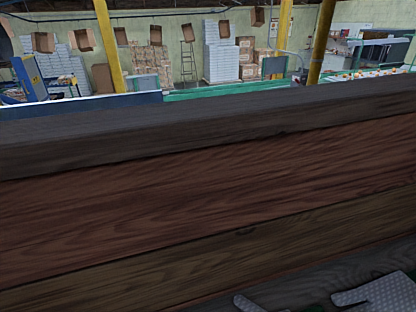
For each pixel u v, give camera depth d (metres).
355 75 4.681
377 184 0.364
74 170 0.210
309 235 0.385
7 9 6.236
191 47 8.027
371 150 0.317
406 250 0.471
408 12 5.852
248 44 8.081
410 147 0.339
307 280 0.424
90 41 6.043
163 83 7.493
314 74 1.815
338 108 0.246
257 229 0.335
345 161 0.313
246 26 8.190
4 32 5.257
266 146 0.260
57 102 1.037
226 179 0.268
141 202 0.250
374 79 0.304
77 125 0.201
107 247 0.270
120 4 6.879
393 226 0.458
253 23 6.997
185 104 0.241
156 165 0.232
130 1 6.910
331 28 8.166
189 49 8.042
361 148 0.308
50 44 5.874
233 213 0.302
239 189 0.283
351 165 0.321
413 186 0.400
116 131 0.191
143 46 7.491
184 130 0.207
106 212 0.244
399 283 0.403
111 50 4.201
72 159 0.192
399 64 5.338
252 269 0.389
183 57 7.800
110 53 4.220
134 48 7.135
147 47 7.224
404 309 0.368
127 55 7.593
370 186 0.362
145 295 0.340
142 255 0.295
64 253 0.256
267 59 4.525
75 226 0.241
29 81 3.189
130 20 7.130
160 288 0.342
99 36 7.113
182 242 0.309
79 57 6.892
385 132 0.306
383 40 4.422
